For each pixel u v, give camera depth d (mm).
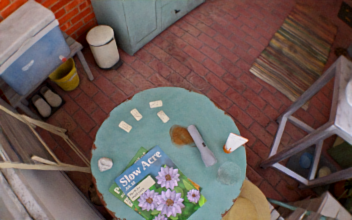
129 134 847
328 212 881
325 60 1769
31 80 1263
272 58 1777
